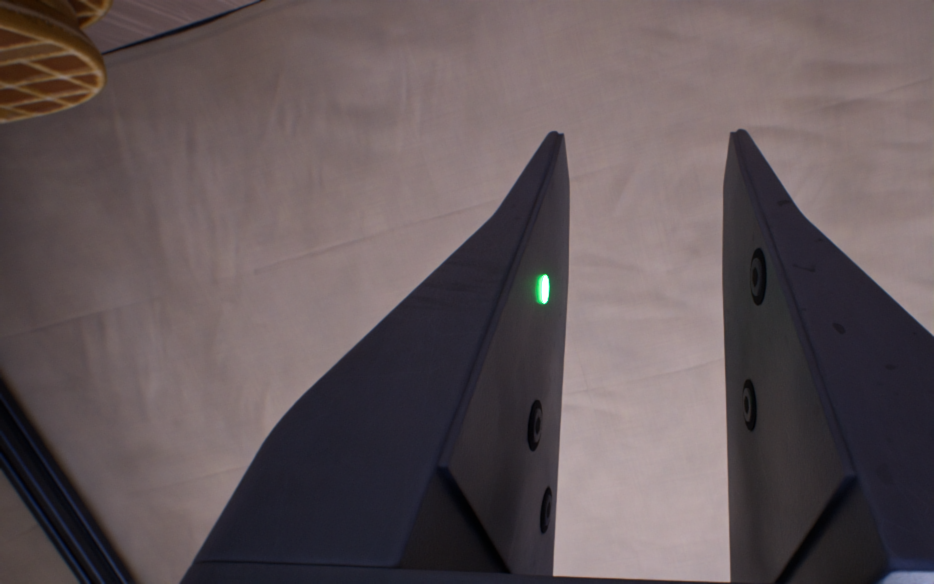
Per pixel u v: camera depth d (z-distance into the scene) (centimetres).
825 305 6.0
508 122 49.3
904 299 52.6
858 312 5.9
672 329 54.0
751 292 7.7
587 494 61.5
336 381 5.5
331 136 49.9
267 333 57.1
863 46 46.1
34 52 26.5
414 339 5.9
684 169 49.7
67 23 26.7
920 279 51.7
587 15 45.6
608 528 62.8
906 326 5.7
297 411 5.2
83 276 56.0
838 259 6.6
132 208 53.6
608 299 53.7
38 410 61.8
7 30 24.1
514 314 6.7
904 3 44.7
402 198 51.8
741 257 8.4
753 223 7.5
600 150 49.2
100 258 55.7
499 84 48.3
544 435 8.9
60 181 53.4
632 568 64.3
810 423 5.5
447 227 52.6
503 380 6.4
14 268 56.6
